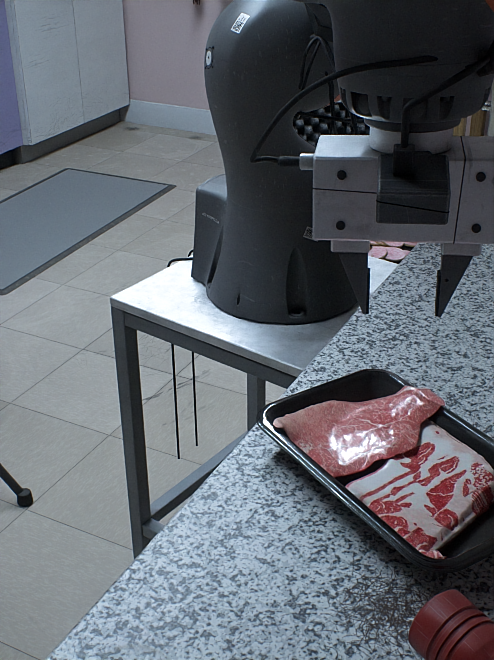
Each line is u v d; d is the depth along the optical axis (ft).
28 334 8.563
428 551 1.974
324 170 1.935
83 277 9.643
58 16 12.597
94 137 14.032
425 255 3.541
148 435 7.118
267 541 2.129
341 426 2.442
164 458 6.856
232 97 3.892
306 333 4.210
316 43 3.792
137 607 1.951
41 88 12.612
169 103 14.294
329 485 2.162
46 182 12.190
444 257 2.065
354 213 1.967
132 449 4.961
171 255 10.121
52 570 5.829
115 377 7.877
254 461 2.398
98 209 11.308
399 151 1.713
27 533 6.138
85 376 7.895
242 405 7.477
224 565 2.060
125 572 2.044
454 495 2.184
